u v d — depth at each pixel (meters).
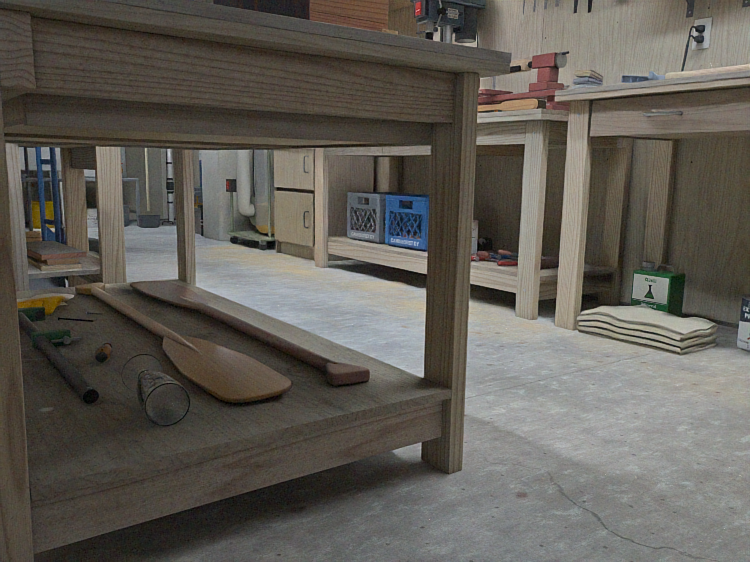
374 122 1.243
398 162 4.318
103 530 0.996
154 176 7.181
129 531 1.140
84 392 1.200
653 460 1.458
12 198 2.395
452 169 1.281
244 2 0.975
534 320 2.787
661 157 2.859
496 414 1.708
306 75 1.077
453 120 1.268
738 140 2.647
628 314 2.526
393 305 3.029
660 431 1.622
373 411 1.227
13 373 0.871
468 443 1.525
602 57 3.100
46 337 1.574
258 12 0.958
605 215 3.102
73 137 1.485
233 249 4.937
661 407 1.787
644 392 1.905
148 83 0.938
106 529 0.998
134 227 6.460
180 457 1.022
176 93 0.963
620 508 1.248
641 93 2.253
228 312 1.990
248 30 0.953
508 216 3.643
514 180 3.587
